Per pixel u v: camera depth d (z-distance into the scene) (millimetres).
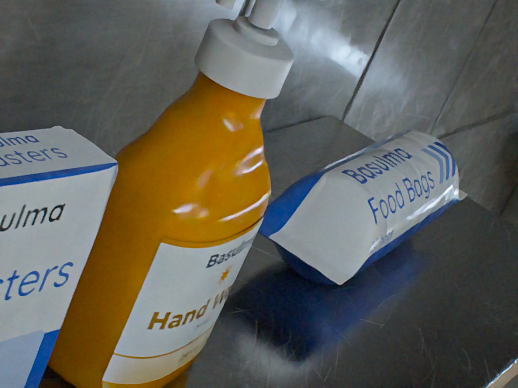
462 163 1182
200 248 430
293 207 582
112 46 566
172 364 462
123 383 447
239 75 424
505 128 1246
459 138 1126
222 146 431
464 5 939
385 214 590
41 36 517
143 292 431
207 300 456
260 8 427
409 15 855
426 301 631
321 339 555
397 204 605
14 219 346
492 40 1047
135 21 571
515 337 635
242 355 518
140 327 437
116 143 617
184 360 471
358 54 817
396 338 584
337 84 815
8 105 524
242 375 504
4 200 338
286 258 596
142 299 432
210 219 428
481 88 1098
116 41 566
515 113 1246
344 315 584
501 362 604
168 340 448
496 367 598
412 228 635
